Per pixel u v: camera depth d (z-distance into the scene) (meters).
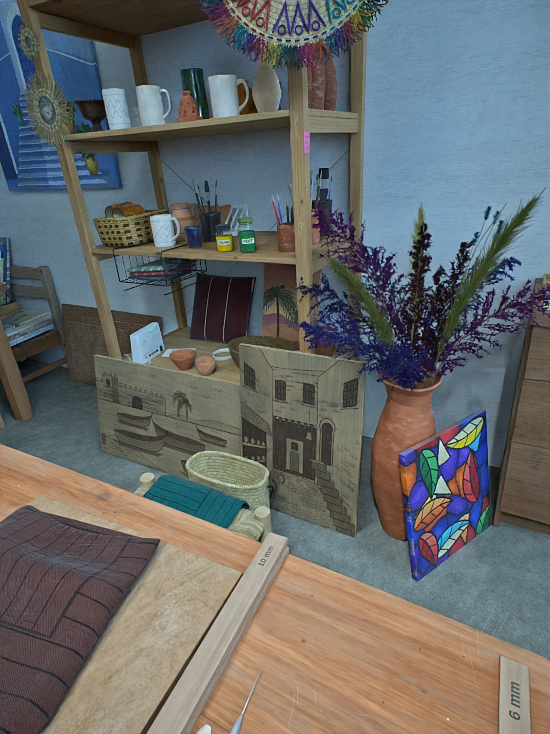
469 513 1.550
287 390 1.591
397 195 1.682
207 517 1.153
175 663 0.496
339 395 1.495
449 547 1.514
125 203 1.889
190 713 0.447
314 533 1.655
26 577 0.574
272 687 0.481
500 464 1.913
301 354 1.523
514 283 1.613
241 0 1.078
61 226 2.640
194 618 0.541
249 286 2.107
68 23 1.661
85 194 2.446
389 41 1.511
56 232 2.682
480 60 1.418
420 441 1.397
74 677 0.482
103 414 2.154
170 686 0.477
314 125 1.317
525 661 0.491
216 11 1.085
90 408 2.636
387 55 1.528
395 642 0.514
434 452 1.395
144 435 2.046
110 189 2.347
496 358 1.746
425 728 0.441
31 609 0.543
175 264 1.802
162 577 0.597
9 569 0.588
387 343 1.284
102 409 2.149
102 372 2.092
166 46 1.891
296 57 1.092
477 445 1.516
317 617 0.546
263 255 1.498
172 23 1.773
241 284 2.115
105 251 1.811
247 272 2.141
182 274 1.844
